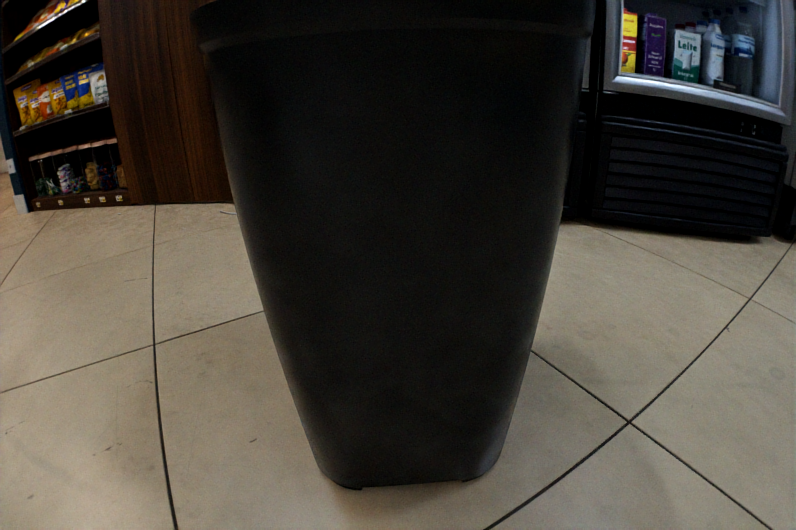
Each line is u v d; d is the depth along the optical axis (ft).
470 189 0.873
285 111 0.760
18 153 5.418
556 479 1.507
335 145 0.805
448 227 0.918
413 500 1.473
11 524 1.137
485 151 0.829
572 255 3.296
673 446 1.547
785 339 2.068
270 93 0.739
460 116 0.787
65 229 4.731
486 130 0.804
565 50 0.732
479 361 1.144
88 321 2.649
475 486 1.512
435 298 1.019
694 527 1.179
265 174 0.834
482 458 1.428
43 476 1.425
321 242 0.920
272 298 1.038
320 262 0.947
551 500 1.417
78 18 4.714
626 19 3.217
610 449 1.595
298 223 0.891
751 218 3.319
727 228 3.391
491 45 0.712
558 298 2.716
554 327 2.426
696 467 1.422
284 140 0.792
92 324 2.613
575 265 3.135
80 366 2.184
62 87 4.702
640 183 3.481
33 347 2.342
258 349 2.352
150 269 3.394
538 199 0.901
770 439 1.436
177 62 4.177
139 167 5.008
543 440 1.687
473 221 0.914
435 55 0.720
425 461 1.397
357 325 1.050
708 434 1.563
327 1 0.643
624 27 3.262
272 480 1.560
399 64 0.727
